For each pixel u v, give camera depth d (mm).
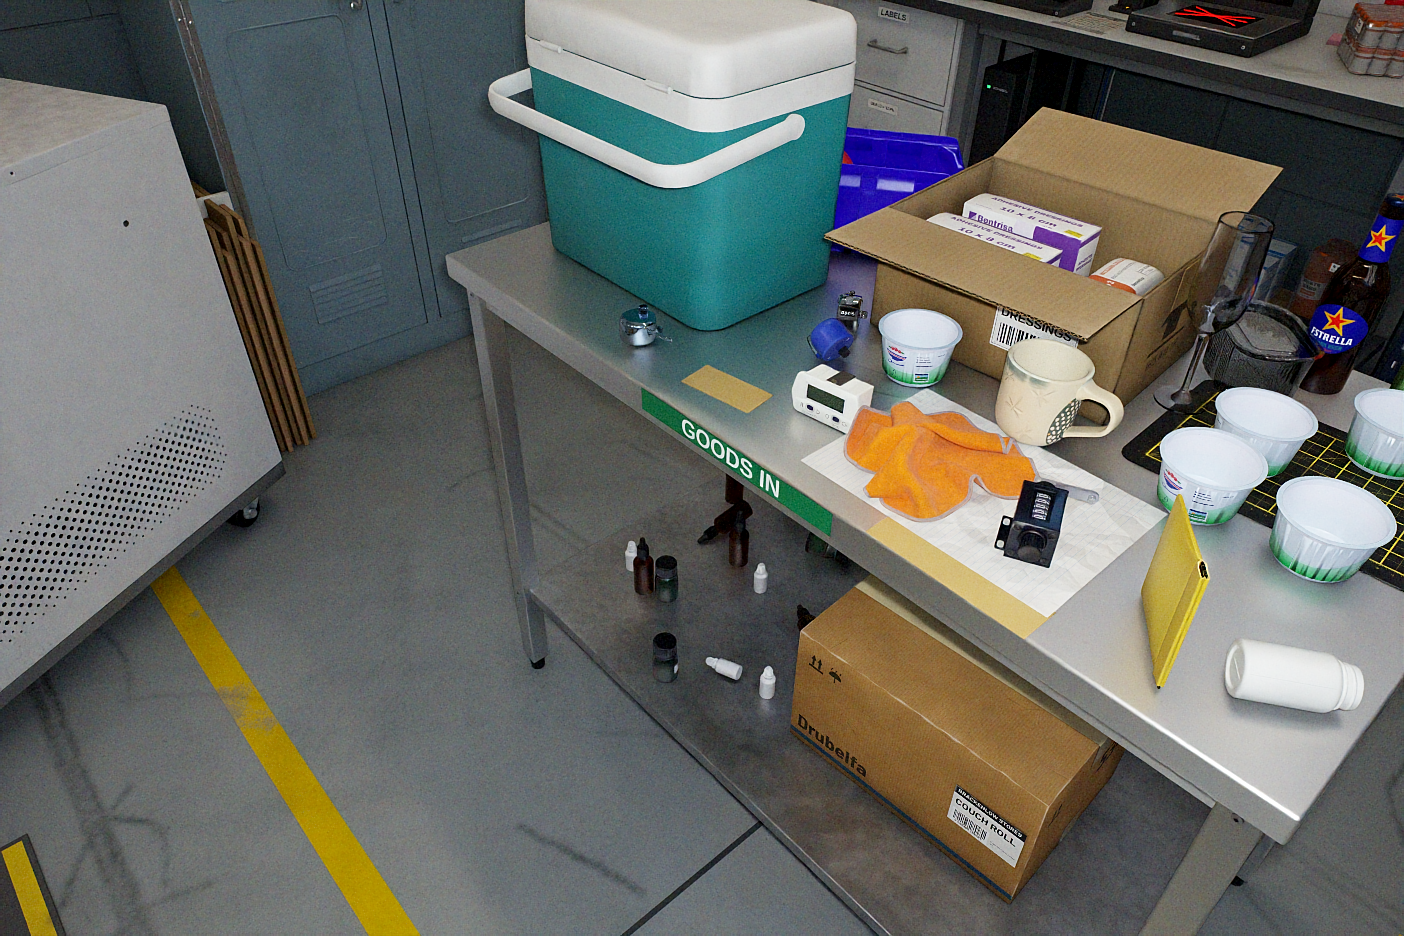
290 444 2461
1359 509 890
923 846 1389
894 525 938
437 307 2810
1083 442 1047
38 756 1758
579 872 1593
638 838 1641
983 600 861
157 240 1782
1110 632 833
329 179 2420
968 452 1026
